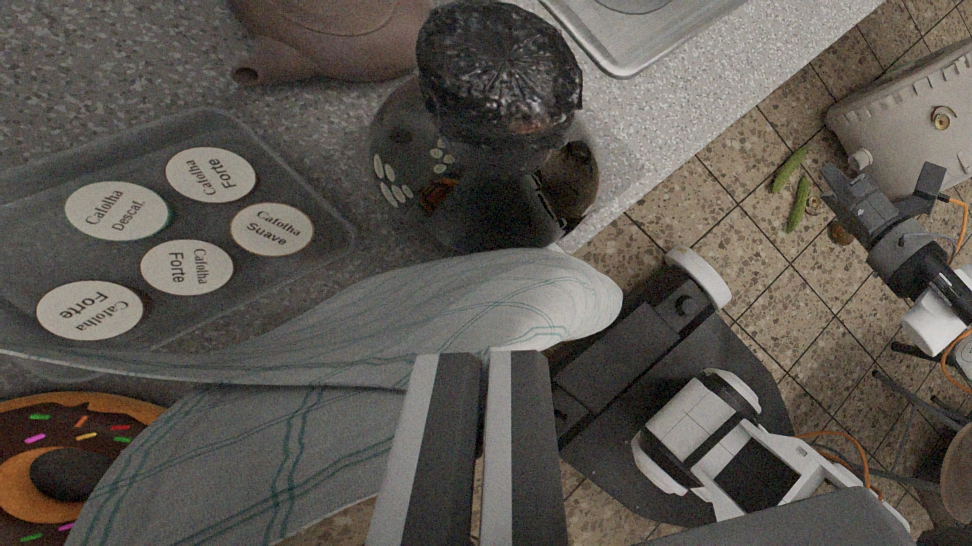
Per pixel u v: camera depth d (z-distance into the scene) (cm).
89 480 31.5
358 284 27.8
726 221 148.0
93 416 29.4
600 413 113.4
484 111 13.8
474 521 114.5
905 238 59.2
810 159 164.6
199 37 33.5
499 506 6.5
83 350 14.5
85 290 29.4
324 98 37.0
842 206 64.6
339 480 9.5
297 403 11.7
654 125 51.0
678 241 139.8
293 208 34.2
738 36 56.1
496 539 6.1
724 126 55.5
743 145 150.4
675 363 124.3
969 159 139.5
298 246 34.4
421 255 40.6
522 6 44.0
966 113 135.6
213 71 33.9
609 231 129.2
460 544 6.0
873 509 6.9
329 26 32.1
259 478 9.8
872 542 6.4
